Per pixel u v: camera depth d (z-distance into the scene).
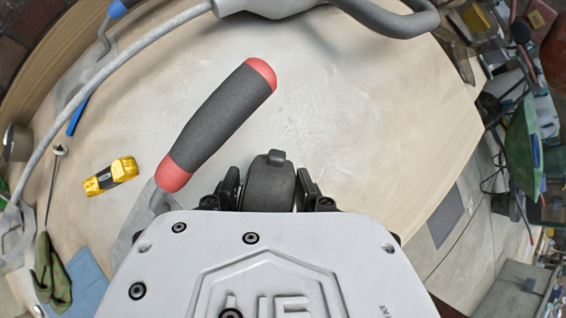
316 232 0.058
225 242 0.051
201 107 0.117
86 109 0.173
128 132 0.178
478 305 1.016
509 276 0.917
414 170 0.207
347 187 0.197
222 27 0.201
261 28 0.205
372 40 0.220
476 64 0.431
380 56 0.218
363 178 0.199
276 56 0.202
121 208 0.169
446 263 0.999
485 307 0.924
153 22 0.193
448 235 1.021
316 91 0.202
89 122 0.173
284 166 0.139
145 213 0.172
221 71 0.195
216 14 0.161
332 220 0.064
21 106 0.117
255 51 0.200
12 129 0.111
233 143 0.189
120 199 0.171
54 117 0.162
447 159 0.216
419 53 0.230
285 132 0.195
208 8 0.147
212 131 0.117
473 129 0.231
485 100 0.868
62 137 0.164
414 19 0.126
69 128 0.157
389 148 0.206
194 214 0.063
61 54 0.141
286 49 0.204
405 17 0.125
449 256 1.006
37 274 0.100
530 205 1.152
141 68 0.187
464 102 0.234
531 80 0.411
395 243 0.053
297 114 0.198
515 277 0.809
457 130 0.224
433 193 0.208
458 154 0.220
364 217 0.066
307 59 0.205
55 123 0.111
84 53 0.178
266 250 0.051
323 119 0.200
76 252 0.152
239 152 0.189
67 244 0.150
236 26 0.202
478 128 0.234
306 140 0.197
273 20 0.208
